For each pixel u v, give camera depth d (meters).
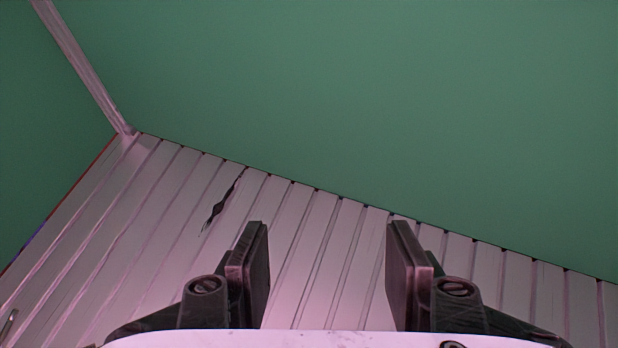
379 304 0.593
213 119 0.644
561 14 0.318
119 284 0.621
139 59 0.582
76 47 0.607
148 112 0.706
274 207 0.687
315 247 0.645
